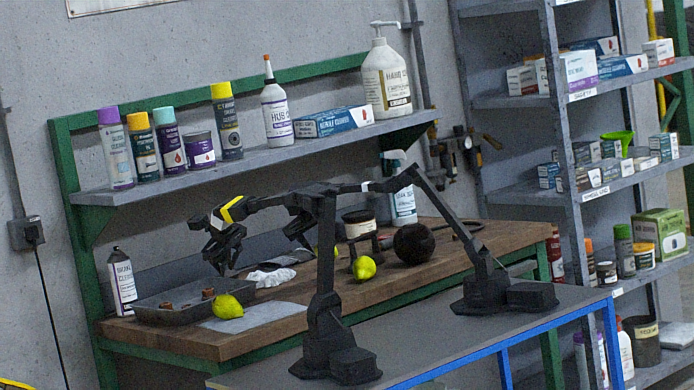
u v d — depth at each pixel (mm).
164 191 3663
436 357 3135
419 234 3797
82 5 3821
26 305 3728
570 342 5247
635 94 5512
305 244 3693
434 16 4744
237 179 4194
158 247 4008
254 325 3440
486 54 4906
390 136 4547
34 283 3743
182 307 3637
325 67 4359
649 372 4910
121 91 3915
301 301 3623
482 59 4892
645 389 5082
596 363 4646
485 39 4901
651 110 5584
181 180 3699
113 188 3633
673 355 5058
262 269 4120
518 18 5016
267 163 3893
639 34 5522
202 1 4095
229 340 3338
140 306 3660
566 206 4571
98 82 3864
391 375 3053
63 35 3788
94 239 3732
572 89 4578
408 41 4663
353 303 3592
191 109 4076
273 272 3912
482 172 4903
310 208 3073
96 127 3863
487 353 3210
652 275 4858
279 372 3222
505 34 4970
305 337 3194
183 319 3558
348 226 4307
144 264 3977
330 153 4441
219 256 3367
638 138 5530
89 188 3851
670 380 5136
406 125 4252
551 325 3344
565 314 3375
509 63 4988
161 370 4023
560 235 5196
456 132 4754
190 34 4069
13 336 3704
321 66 4348
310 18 4374
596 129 5328
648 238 5016
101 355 3829
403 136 4496
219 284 3865
